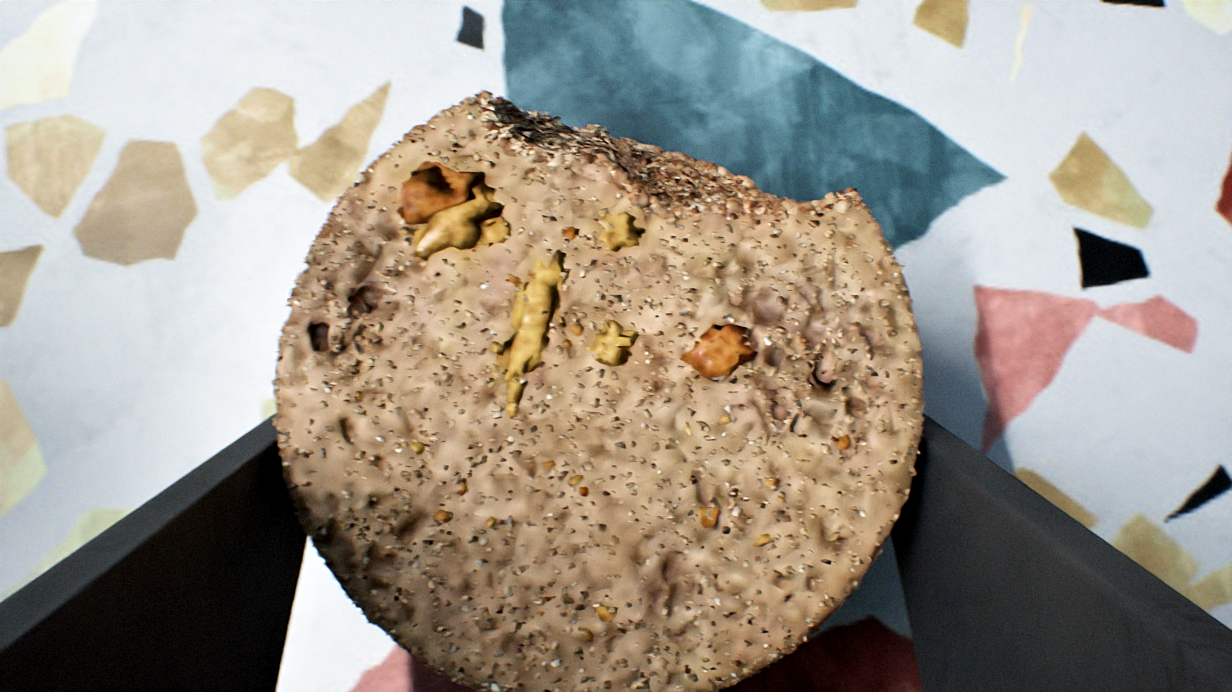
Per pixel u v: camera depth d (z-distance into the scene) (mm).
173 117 150
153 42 153
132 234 147
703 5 153
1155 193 146
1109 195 146
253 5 154
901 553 111
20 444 140
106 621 67
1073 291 143
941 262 144
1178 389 140
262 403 141
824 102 150
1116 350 141
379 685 133
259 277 145
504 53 152
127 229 147
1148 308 142
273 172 148
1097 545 73
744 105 150
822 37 152
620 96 150
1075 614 70
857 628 133
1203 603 133
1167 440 138
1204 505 136
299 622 134
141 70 152
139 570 72
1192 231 145
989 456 138
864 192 146
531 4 154
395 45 152
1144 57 151
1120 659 64
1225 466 137
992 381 140
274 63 152
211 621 86
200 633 83
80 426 140
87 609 65
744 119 149
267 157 149
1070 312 142
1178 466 137
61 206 148
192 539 82
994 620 85
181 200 148
